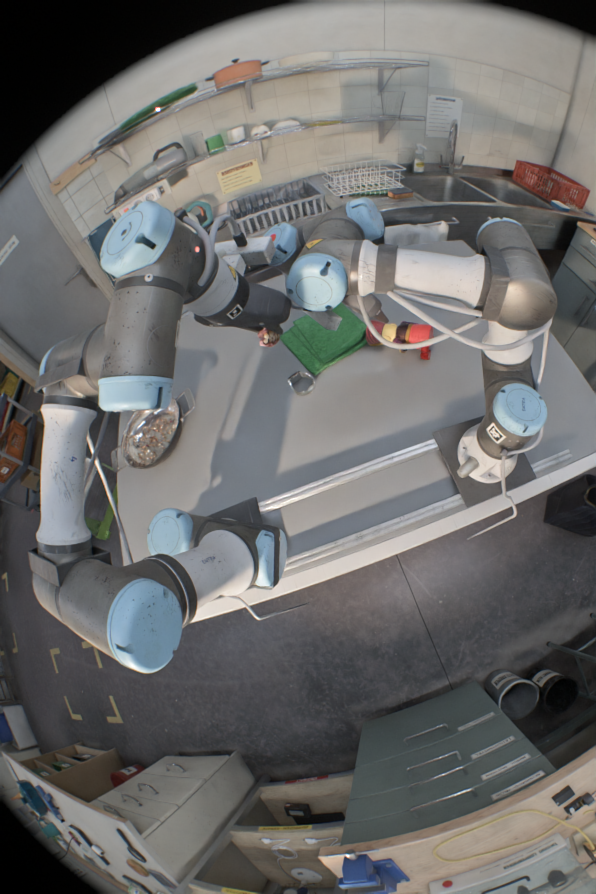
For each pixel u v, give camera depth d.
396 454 0.627
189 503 0.614
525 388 0.434
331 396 0.692
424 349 0.675
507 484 0.604
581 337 1.477
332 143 0.788
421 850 0.312
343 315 0.754
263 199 0.900
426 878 0.272
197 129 0.423
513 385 0.435
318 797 0.895
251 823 0.723
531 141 0.844
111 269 0.106
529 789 0.378
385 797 0.521
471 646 1.258
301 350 0.726
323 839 0.552
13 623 1.059
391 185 0.947
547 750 1.065
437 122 0.744
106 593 0.145
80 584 0.143
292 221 0.838
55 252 0.501
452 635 1.275
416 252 0.237
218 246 0.232
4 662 0.872
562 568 1.359
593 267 1.112
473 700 0.940
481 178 1.097
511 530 1.417
